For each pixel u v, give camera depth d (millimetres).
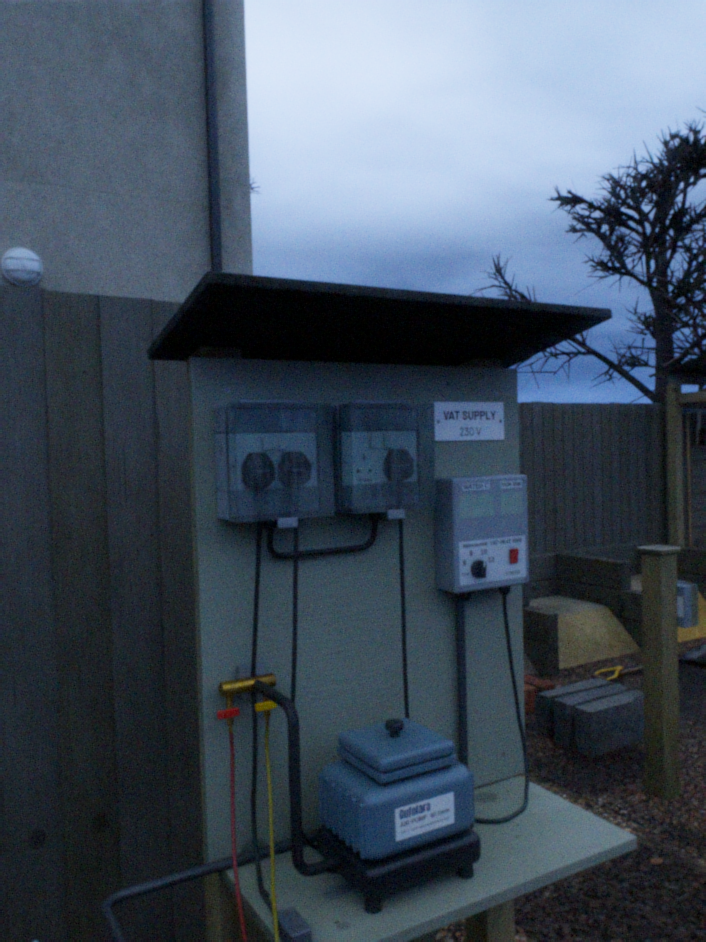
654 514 6881
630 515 6721
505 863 1175
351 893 1107
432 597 1383
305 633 1259
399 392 1343
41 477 1577
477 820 1303
